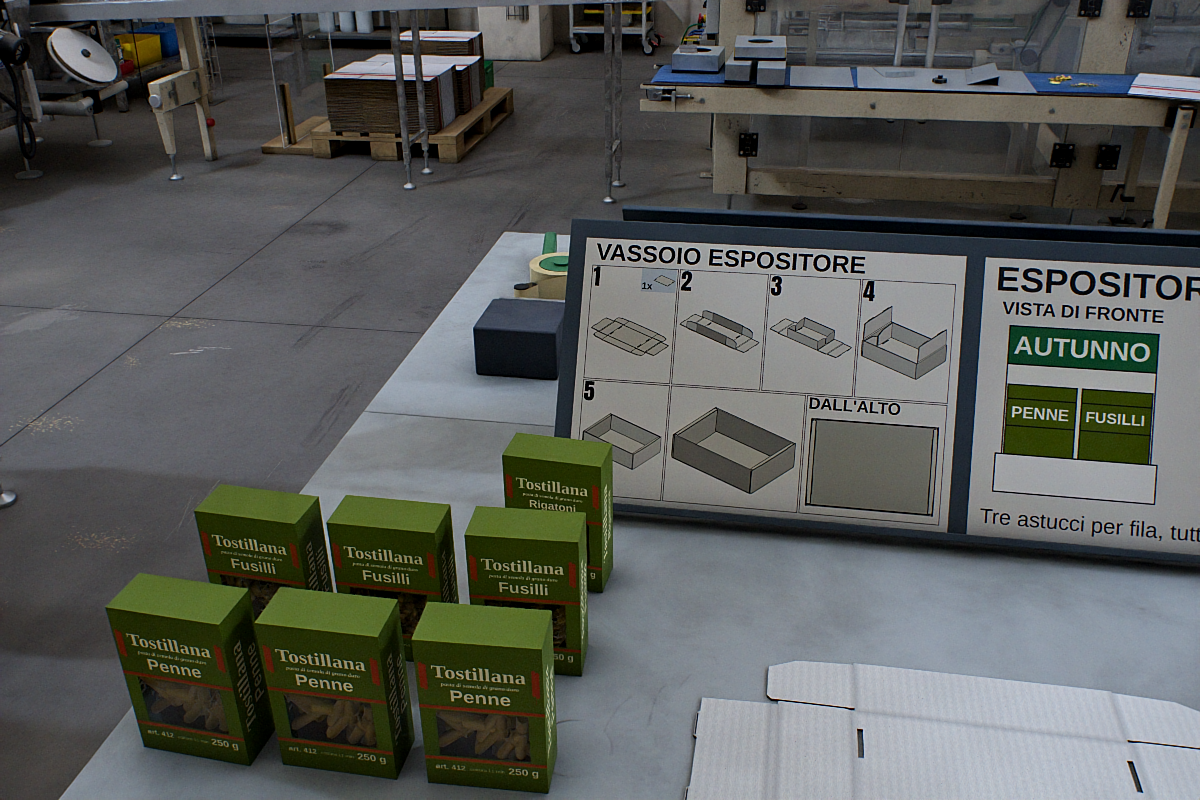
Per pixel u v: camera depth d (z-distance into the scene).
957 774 0.892
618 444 1.236
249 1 5.105
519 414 1.455
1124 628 1.055
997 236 1.241
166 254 4.520
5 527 2.748
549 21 8.359
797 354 1.208
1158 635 1.046
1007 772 0.893
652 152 5.863
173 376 3.503
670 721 0.952
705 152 5.851
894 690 0.979
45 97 5.637
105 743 0.936
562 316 1.557
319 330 3.814
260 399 3.354
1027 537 1.162
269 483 2.920
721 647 1.037
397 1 4.924
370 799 0.879
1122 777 0.887
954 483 1.177
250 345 3.708
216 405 3.322
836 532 1.204
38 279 4.281
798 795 0.874
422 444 1.387
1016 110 3.884
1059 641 1.040
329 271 4.325
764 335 1.215
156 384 3.453
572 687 0.991
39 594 2.503
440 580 0.975
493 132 6.288
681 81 4.089
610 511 1.109
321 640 0.838
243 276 4.287
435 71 5.737
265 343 3.722
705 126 6.361
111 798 0.883
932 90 3.920
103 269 4.372
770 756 0.911
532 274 1.789
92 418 3.256
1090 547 1.139
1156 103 3.792
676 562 1.158
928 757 0.908
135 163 5.777
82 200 5.202
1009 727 0.938
